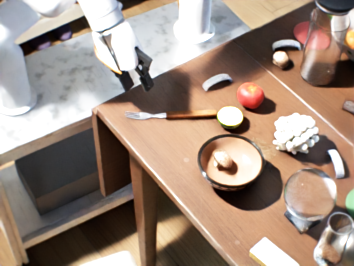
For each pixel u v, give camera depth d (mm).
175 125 1523
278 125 1453
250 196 1401
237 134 1516
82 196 2101
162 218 2245
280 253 1287
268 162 1465
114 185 1831
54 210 2062
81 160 2077
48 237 2042
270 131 1527
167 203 2288
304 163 1469
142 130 1507
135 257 2136
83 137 2141
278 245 1322
